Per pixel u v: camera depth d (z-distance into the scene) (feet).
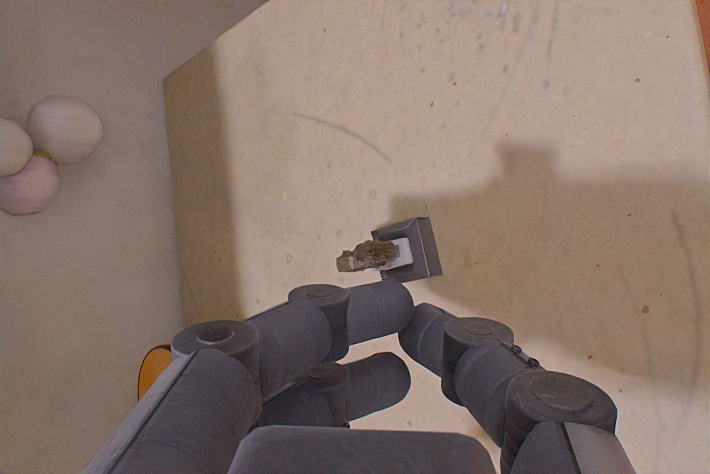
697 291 0.592
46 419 1.124
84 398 1.192
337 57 0.985
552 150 0.705
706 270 0.586
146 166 1.411
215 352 0.291
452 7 0.808
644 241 0.629
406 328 0.462
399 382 0.442
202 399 0.245
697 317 0.592
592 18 0.665
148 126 1.434
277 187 1.117
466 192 0.799
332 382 0.408
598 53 0.661
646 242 0.627
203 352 0.289
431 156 0.842
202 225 1.333
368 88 0.932
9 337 1.094
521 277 0.740
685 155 0.597
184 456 0.206
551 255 0.709
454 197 0.814
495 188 0.765
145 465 0.193
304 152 1.055
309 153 1.045
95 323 1.239
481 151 0.780
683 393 0.604
